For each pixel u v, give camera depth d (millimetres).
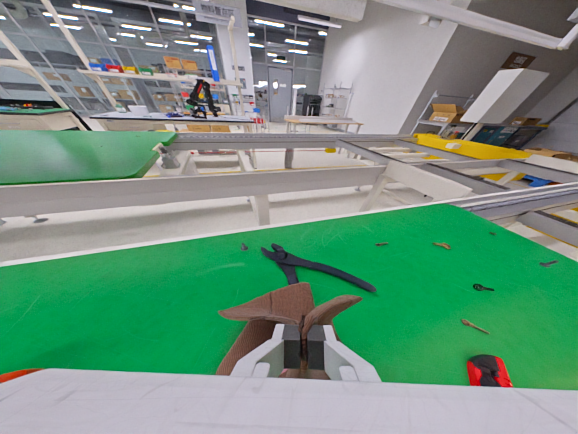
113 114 1827
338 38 5421
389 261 298
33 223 1326
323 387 50
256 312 188
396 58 3927
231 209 1642
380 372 174
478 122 1599
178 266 265
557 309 241
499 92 1424
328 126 6404
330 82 6295
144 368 166
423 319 220
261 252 299
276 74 6313
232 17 1543
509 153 1184
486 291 259
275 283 250
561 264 315
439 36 3133
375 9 4108
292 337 86
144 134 1026
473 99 3808
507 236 378
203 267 266
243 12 4695
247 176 620
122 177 521
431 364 181
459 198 539
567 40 996
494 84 1439
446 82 3622
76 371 57
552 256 332
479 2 2724
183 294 229
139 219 1438
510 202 592
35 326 190
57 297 217
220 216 1538
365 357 183
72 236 1235
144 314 206
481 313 230
